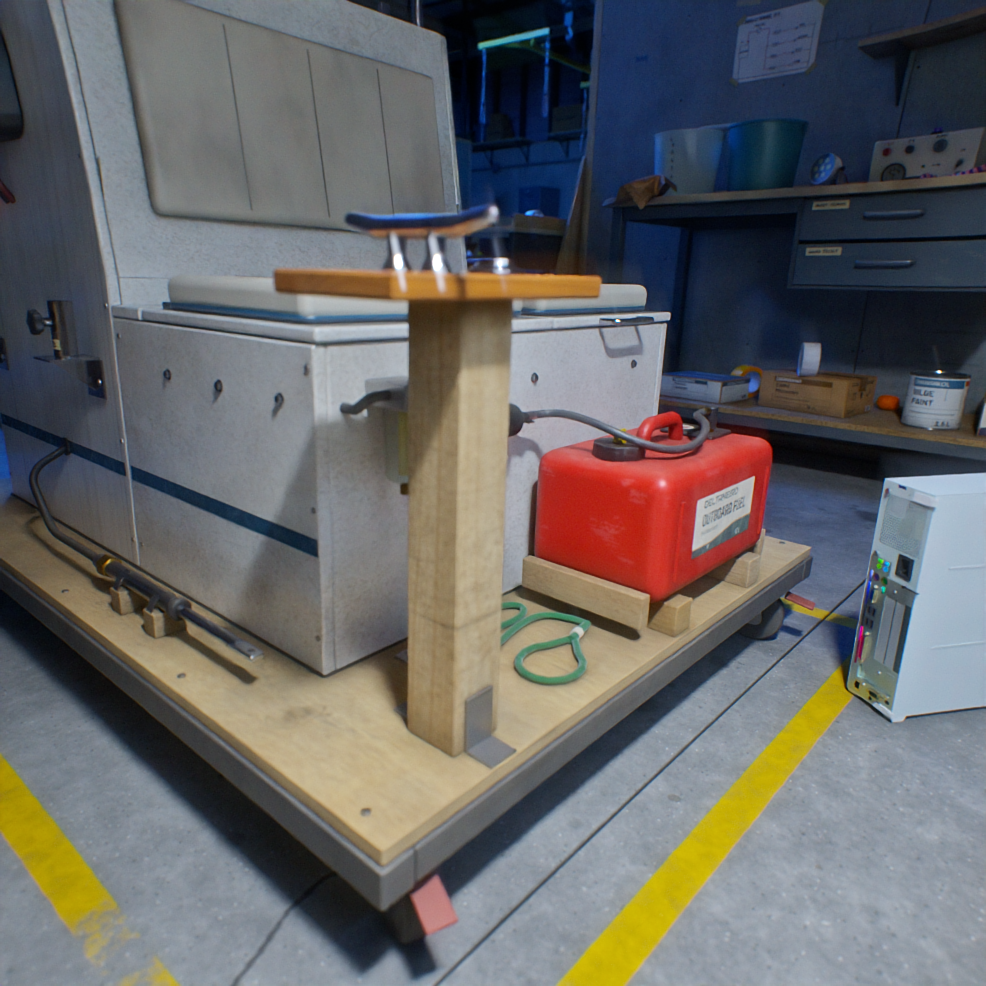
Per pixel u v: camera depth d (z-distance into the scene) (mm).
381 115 1394
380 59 1427
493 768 738
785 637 1408
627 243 3304
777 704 1185
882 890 835
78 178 1077
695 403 2664
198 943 747
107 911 783
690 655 1046
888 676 1142
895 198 2105
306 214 1283
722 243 3025
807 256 2283
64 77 1040
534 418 1036
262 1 1243
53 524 1232
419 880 700
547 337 1085
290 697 853
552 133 10028
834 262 2236
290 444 850
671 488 949
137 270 1112
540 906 797
